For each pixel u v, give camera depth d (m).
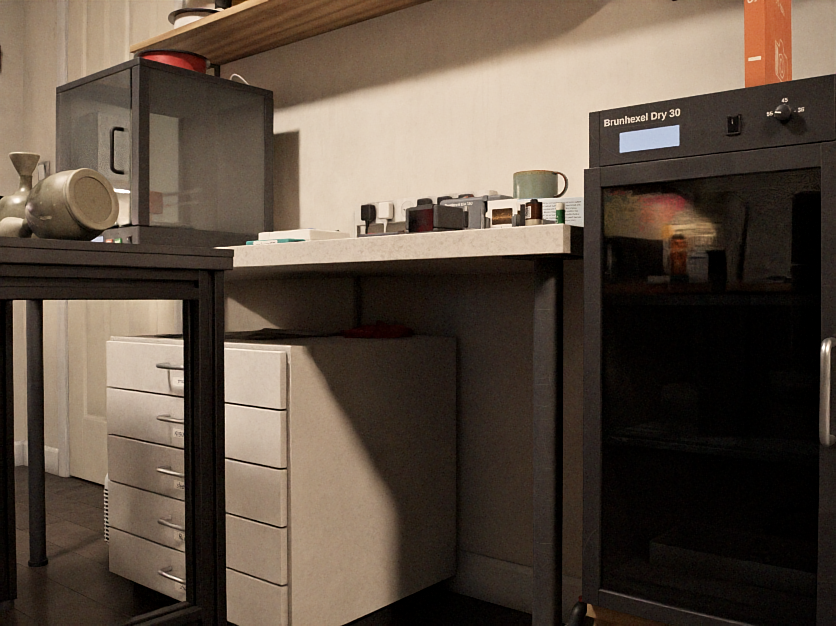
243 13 1.964
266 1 1.886
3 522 1.720
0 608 1.709
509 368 1.759
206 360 1.181
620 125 0.967
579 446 1.651
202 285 1.174
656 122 0.938
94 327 2.905
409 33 1.930
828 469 0.807
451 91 1.851
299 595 1.445
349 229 2.065
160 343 1.688
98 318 2.886
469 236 1.088
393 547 1.649
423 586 1.727
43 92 3.134
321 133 2.128
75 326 2.987
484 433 1.803
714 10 1.463
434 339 1.751
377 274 1.813
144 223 1.804
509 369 1.759
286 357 1.433
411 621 1.675
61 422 3.036
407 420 1.681
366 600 1.585
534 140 1.712
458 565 1.836
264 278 2.136
